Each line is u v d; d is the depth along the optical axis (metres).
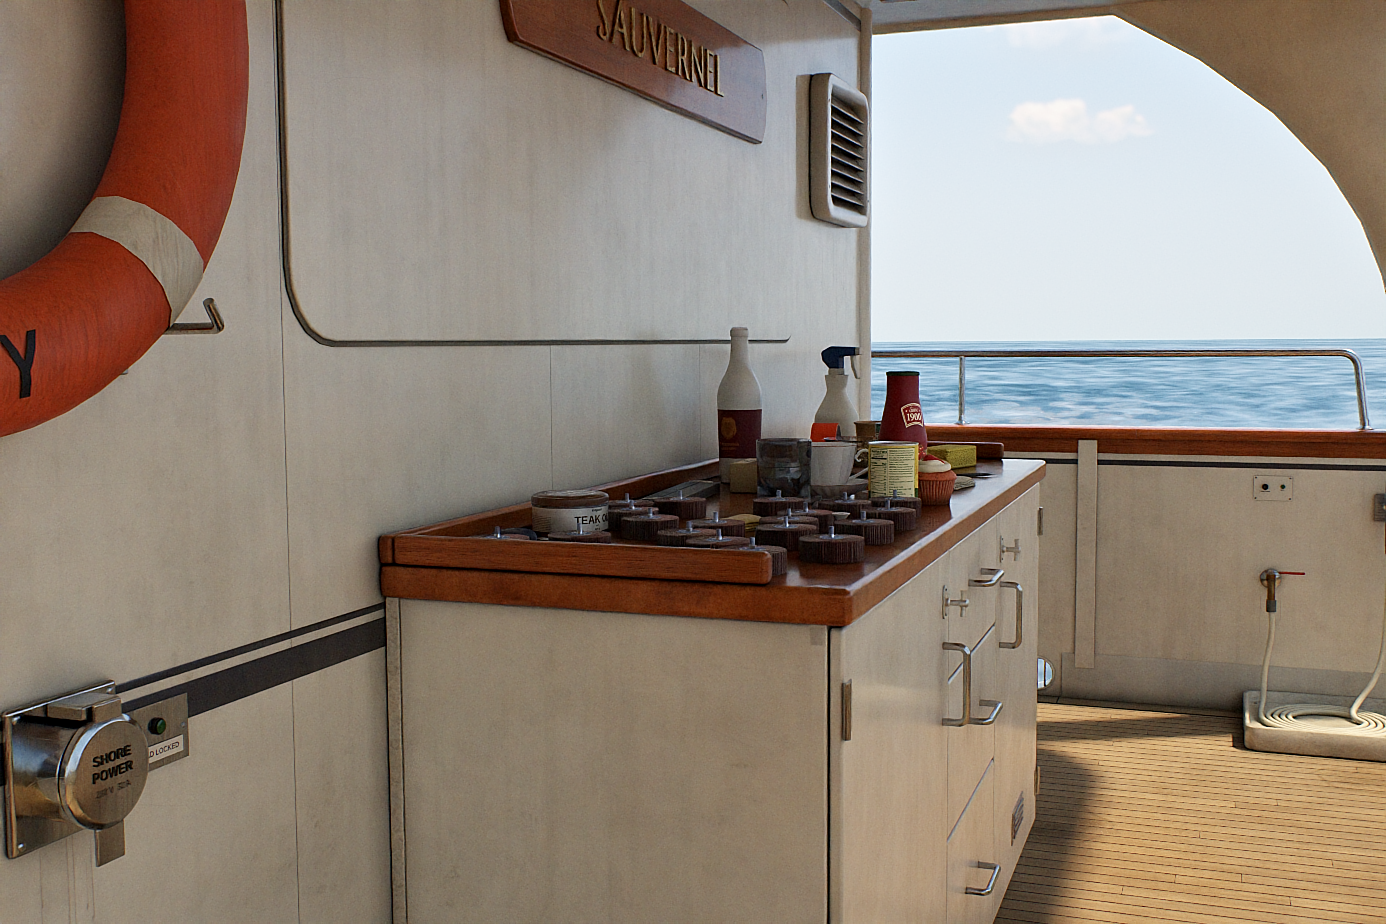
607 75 2.225
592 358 2.248
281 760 1.522
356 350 1.637
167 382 1.346
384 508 1.699
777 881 1.553
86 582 1.255
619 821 1.614
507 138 1.955
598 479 2.279
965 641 2.231
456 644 1.671
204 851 1.409
